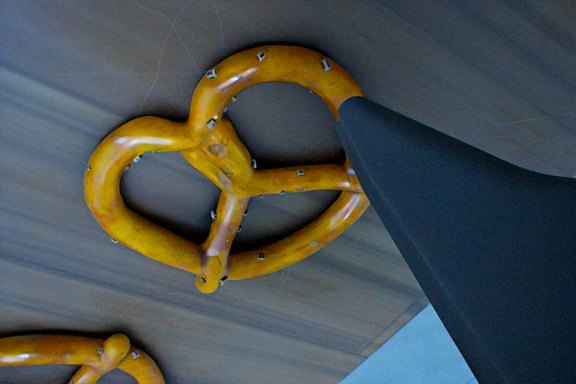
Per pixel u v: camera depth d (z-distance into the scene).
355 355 0.169
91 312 0.138
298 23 0.103
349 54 0.108
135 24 0.098
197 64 0.104
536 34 0.113
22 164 0.110
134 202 0.120
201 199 0.123
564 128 0.130
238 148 0.111
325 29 0.104
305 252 0.130
